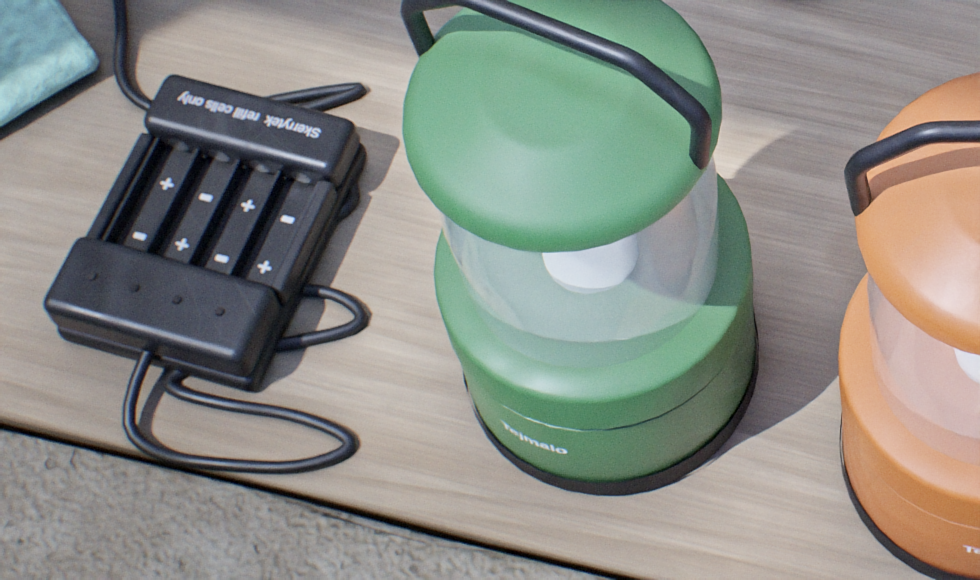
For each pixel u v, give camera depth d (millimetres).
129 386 879
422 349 900
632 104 718
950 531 802
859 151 687
